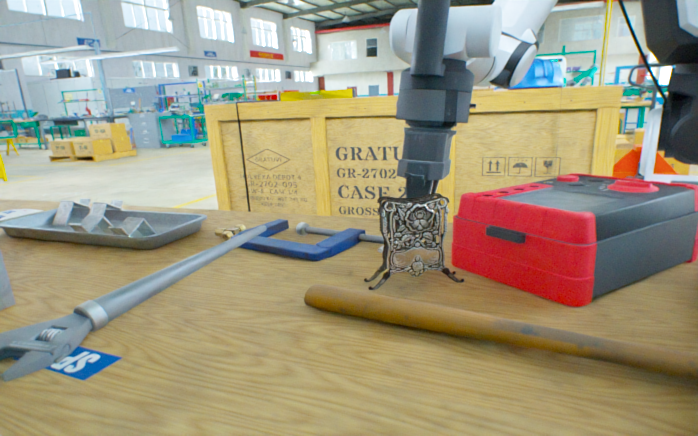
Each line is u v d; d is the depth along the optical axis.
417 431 0.243
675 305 0.407
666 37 0.734
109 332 0.366
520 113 1.942
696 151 0.780
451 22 0.560
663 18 0.727
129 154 9.546
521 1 0.787
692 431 0.260
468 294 0.449
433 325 0.366
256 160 2.487
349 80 43.945
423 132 0.590
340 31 42.907
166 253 0.619
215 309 0.443
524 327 0.341
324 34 43.542
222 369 0.308
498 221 0.461
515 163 2.007
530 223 0.432
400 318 0.380
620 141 4.889
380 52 42.125
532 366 0.328
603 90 1.792
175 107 14.451
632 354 0.305
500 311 0.411
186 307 0.451
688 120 0.769
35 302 0.480
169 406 0.273
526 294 0.443
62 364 0.323
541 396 0.296
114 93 14.494
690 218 0.474
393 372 0.329
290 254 0.574
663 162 4.134
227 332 0.398
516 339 0.338
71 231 0.663
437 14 0.532
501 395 0.298
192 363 0.317
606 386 0.302
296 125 2.340
